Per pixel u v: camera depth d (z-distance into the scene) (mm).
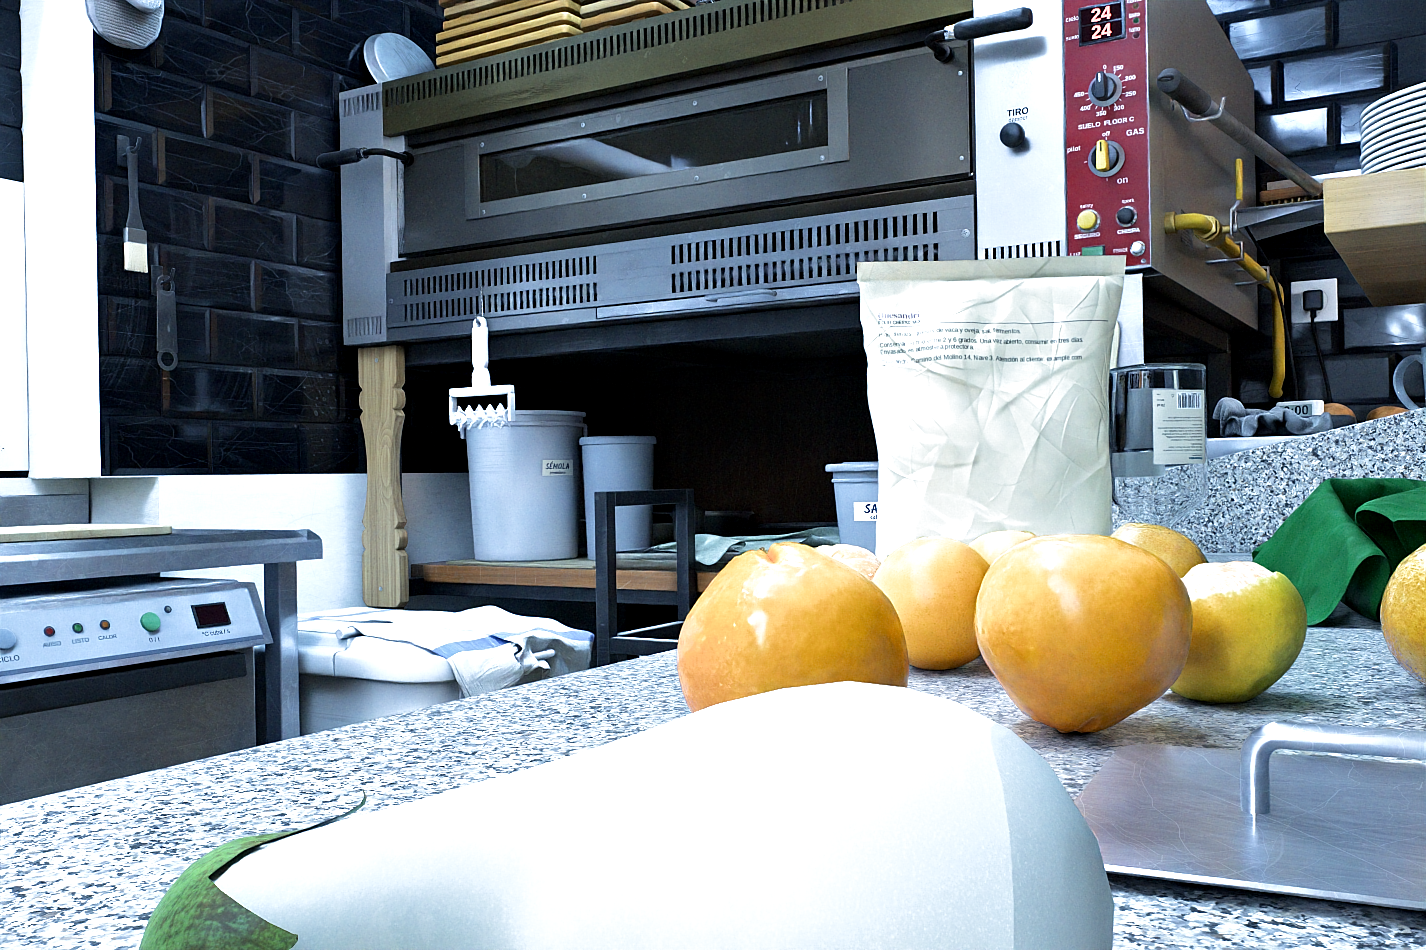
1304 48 2552
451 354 2462
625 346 2251
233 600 1705
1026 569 520
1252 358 2610
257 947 194
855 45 1987
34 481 2215
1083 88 1779
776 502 3123
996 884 172
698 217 2142
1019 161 1824
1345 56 2514
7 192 2179
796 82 2025
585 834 187
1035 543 532
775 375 3088
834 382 3038
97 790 468
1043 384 992
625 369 3219
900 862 171
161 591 1624
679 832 180
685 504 2254
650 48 2149
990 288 1006
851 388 3016
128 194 2157
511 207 2330
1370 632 846
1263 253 2393
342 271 2535
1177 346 2605
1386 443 1517
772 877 172
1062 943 173
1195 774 443
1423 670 595
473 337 2334
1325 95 2533
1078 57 1782
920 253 1901
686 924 173
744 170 2076
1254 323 2531
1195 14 2034
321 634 2055
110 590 1617
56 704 1462
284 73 2445
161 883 357
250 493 2362
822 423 3056
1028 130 1817
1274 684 651
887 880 170
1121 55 1752
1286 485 1574
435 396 2787
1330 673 682
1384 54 2479
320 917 195
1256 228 2507
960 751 185
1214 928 308
